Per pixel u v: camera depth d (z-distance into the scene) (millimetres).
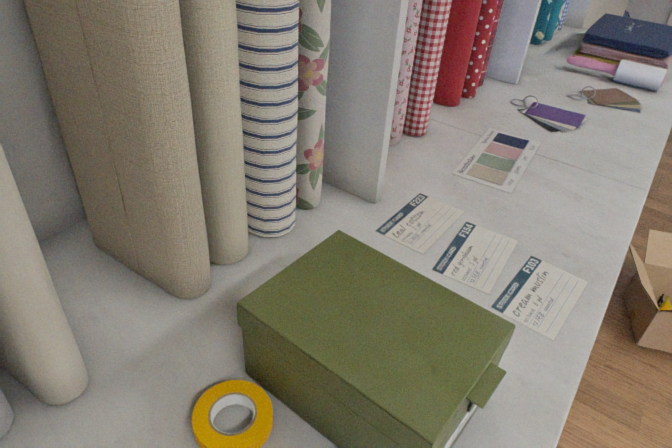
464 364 405
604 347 1733
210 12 447
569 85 1198
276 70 538
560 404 497
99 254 631
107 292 581
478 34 1012
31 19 470
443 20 814
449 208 756
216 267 625
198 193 512
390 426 375
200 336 538
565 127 1000
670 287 1866
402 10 592
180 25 420
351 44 648
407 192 785
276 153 599
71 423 451
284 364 439
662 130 1026
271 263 637
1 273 364
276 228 667
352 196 768
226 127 520
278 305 445
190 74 482
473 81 1070
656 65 1249
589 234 725
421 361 405
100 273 605
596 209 778
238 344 533
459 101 1059
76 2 418
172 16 403
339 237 526
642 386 1612
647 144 970
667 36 1312
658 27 1384
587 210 775
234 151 542
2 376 485
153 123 443
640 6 3057
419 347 416
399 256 662
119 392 479
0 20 509
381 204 755
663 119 1071
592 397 1568
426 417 365
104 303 567
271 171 613
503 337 430
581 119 1032
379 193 752
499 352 429
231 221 590
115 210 557
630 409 1541
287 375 444
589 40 1310
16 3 515
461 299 464
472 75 1061
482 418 479
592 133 994
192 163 487
